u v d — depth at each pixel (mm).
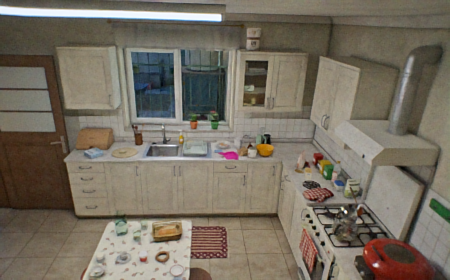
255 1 1290
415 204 2161
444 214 1934
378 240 2081
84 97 3525
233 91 3932
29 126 3677
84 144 3778
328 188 3097
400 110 2149
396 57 2462
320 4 1336
